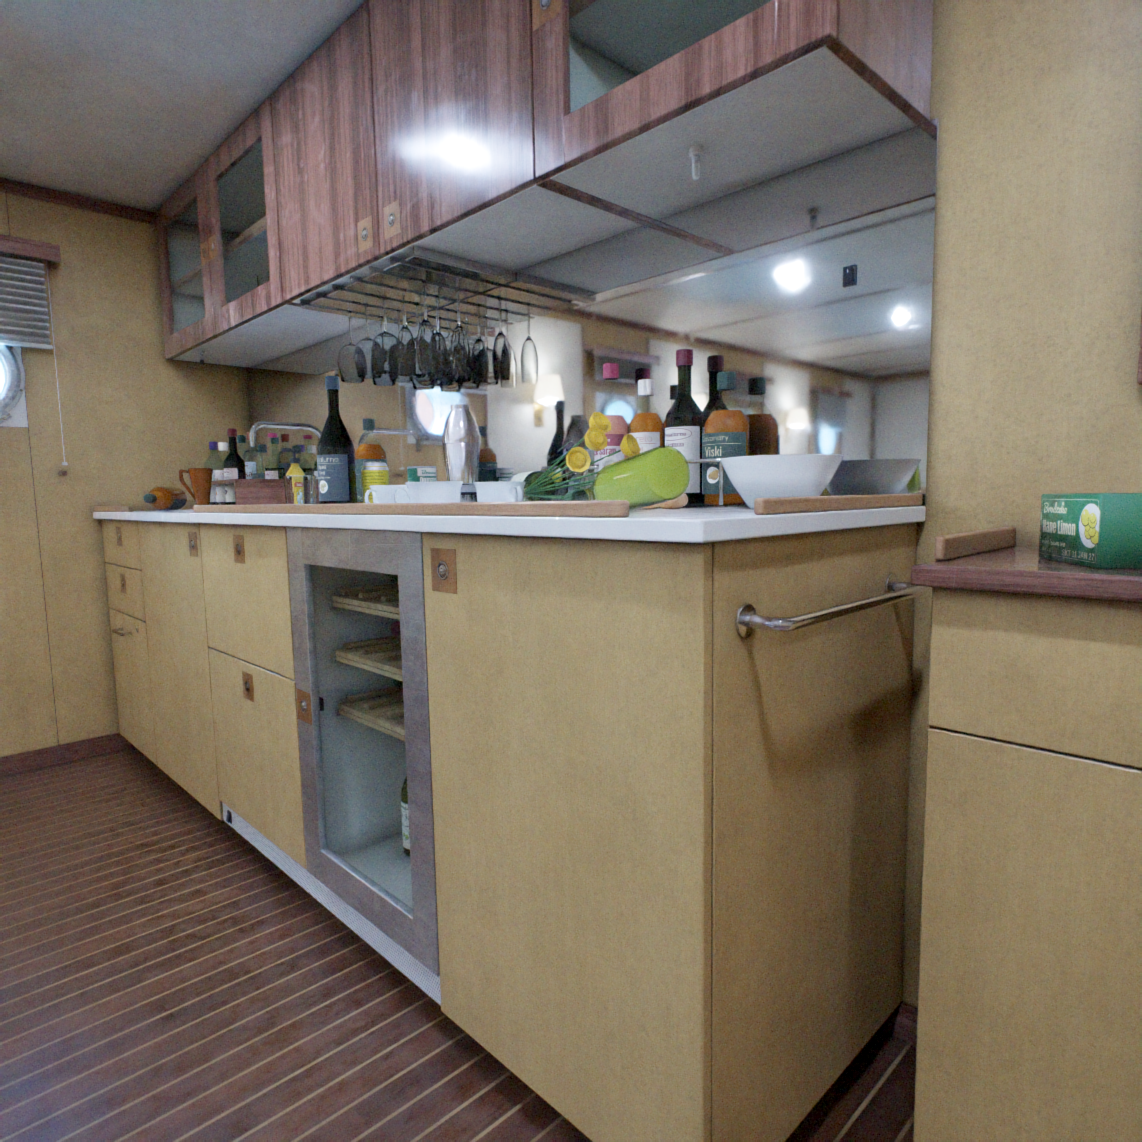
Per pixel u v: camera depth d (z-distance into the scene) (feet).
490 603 3.466
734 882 2.832
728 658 2.705
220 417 9.882
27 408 8.425
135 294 9.100
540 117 4.142
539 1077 3.514
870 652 3.557
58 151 7.547
